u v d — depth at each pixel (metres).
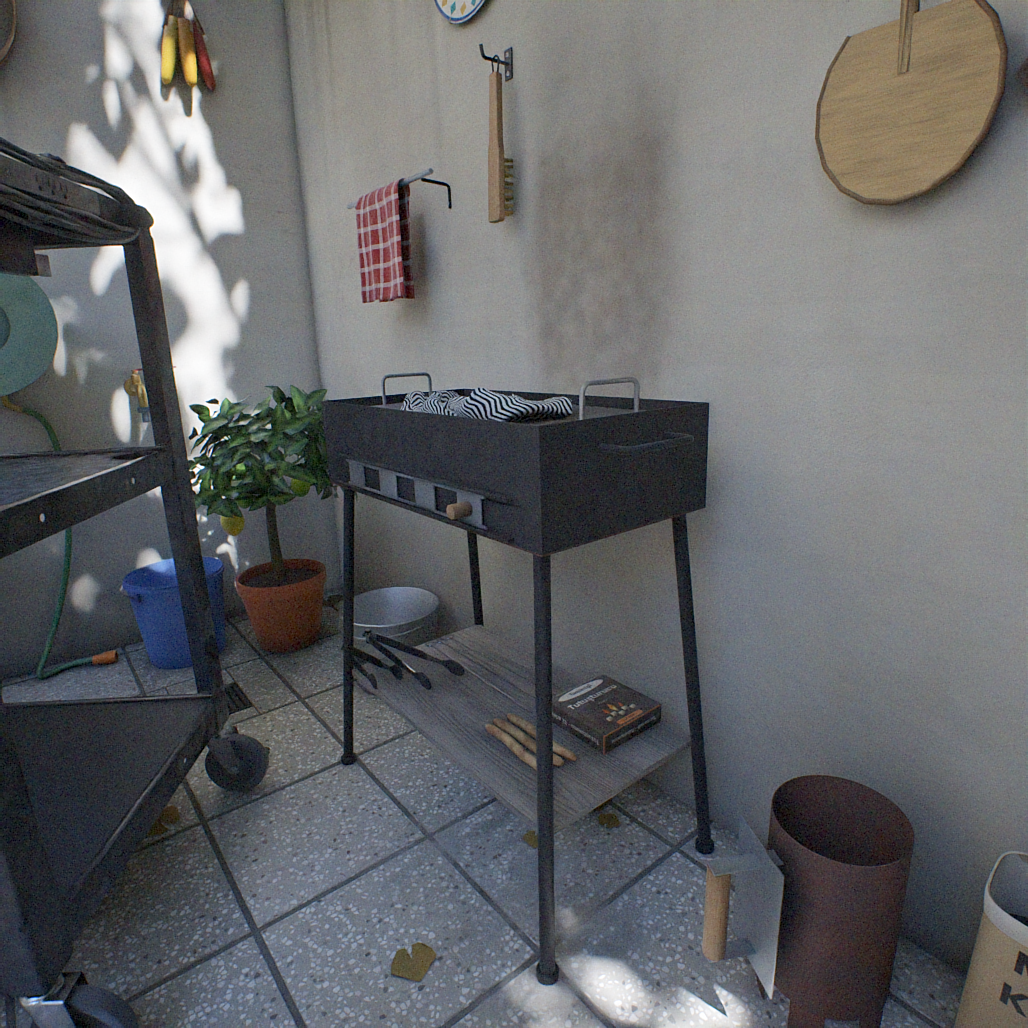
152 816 0.947
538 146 1.167
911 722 0.830
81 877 0.788
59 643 1.785
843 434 0.834
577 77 1.067
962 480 0.736
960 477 0.737
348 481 1.123
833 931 0.712
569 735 1.037
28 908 0.679
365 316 1.806
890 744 0.857
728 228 0.907
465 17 1.231
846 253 0.790
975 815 0.786
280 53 1.882
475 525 0.820
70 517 0.795
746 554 0.981
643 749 0.995
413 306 1.599
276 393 1.829
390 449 0.979
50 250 1.625
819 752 0.943
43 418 1.652
